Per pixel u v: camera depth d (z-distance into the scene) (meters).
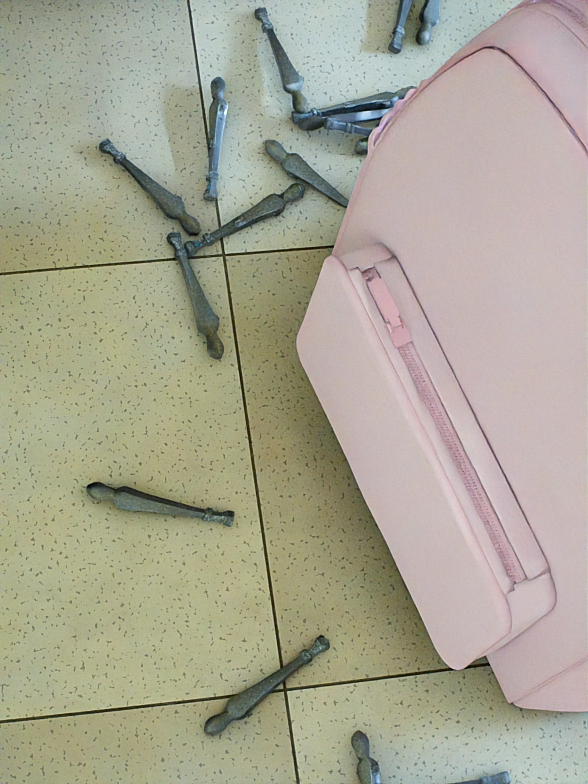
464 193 0.629
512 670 0.793
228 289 0.885
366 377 0.743
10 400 0.849
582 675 0.715
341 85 0.937
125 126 0.912
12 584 0.816
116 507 0.836
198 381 0.864
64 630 0.811
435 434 0.708
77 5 0.937
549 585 0.694
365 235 0.767
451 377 0.718
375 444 0.769
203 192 0.903
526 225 0.583
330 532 0.844
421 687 0.821
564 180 0.543
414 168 0.671
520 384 0.644
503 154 0.581
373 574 0.838
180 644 0.815
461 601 0.729
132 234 0.890
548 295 0.588
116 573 0.824
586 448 0.605
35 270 0.876
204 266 0.888
